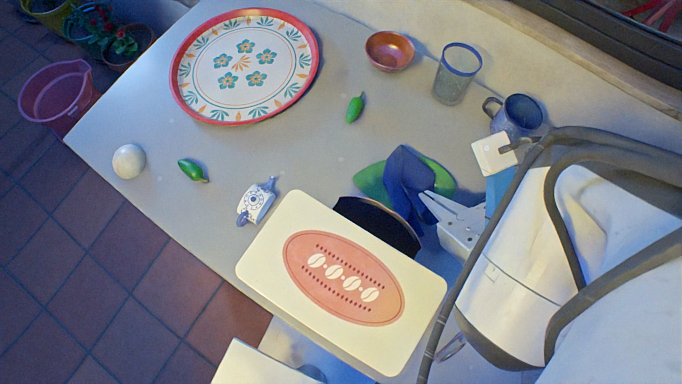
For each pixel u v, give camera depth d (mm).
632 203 99
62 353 1154
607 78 542
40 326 1186
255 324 1231
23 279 1248
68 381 1120
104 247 1310
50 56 1676
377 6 748
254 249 350
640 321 61
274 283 339
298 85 687
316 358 1182
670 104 513
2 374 1124
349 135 653
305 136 651
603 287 76
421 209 572
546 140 206
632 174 109
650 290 65
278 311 540
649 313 61
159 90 686
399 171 613
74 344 1168
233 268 563
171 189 609
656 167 81
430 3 660
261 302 545
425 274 344
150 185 611
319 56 719
